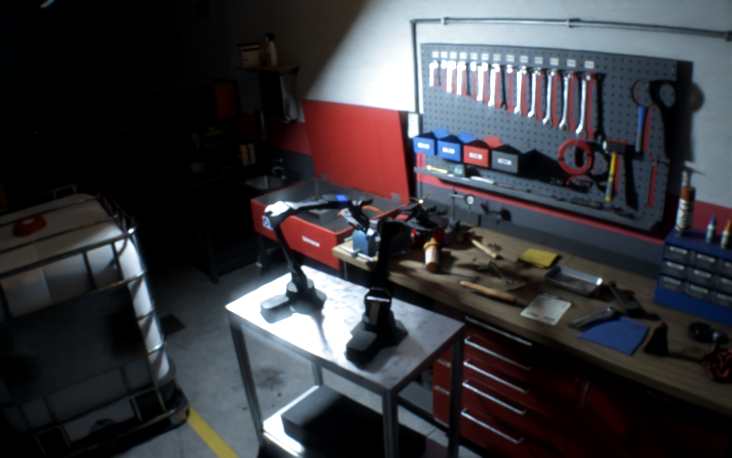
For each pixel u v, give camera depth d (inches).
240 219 172.56
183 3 182.21
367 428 92.32
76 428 92.81
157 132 211.44
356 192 136.05
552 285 85.78
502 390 84.49
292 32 139.58
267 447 101.19
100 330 90.99
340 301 88.41
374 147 124.63
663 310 74.70
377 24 116.03
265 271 140.95
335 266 114.27
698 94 70.16
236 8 156.60
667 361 63.31
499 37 94.32
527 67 90.65
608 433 70.08
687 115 72.60
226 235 188.19
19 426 85.11
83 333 88.89
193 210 163.67
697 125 71.80
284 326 82.22
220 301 158.64
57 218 105.15
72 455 91.92
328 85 135.27
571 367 72.45
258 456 98.82
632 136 79.74
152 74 220.77
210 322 147.57
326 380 121.14
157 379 102.76
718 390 56.01
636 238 85.70
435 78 107.25
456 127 107.29
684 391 57.48
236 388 119.56
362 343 73.16
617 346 68.02
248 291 163.68
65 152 311.95
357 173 133.50
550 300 81.40
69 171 316.93
